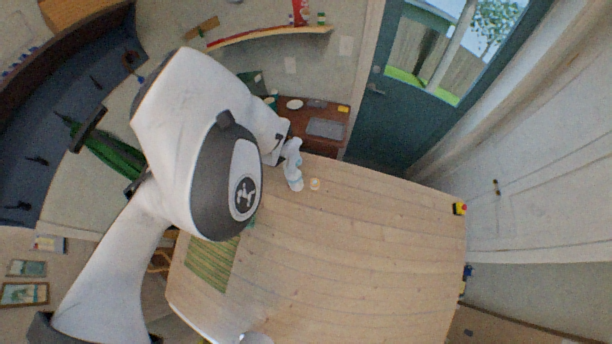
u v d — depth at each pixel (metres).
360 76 0.606
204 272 0.429
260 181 0.127
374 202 0.558
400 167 1.473
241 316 0.349
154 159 0.054
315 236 0.513
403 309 0.324
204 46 0.534
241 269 0.453
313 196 0.585
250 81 0.627
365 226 0.516
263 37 0.505
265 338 0.292
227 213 0.083
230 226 0.089
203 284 0.403
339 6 0.299
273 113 0.178
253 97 0.136
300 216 0.551
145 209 0.082
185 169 0.066
